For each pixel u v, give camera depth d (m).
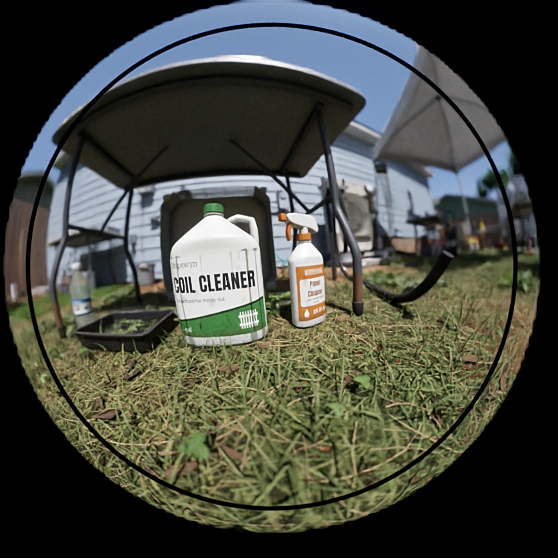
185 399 0.113
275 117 0.368
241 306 0.245
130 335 0.181
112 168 0.374
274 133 0.449
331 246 0.864
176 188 1.629
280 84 0.224
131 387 0.113
